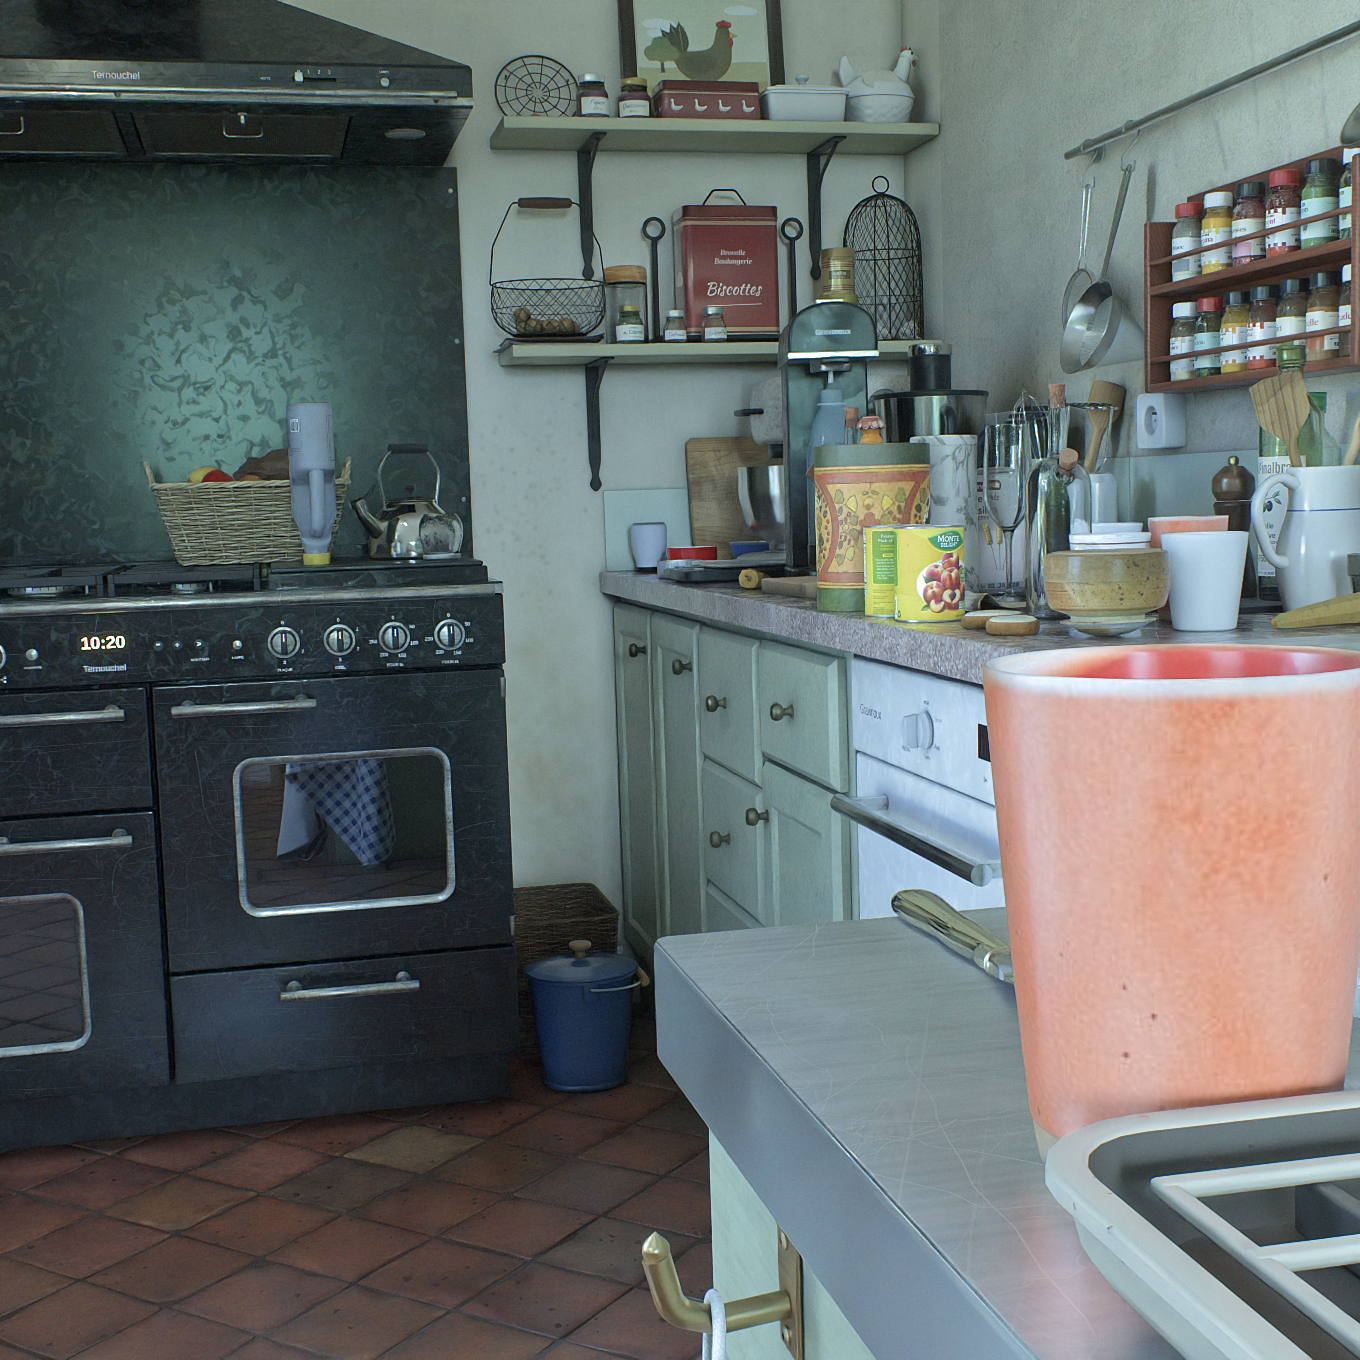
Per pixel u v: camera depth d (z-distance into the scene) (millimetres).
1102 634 1639
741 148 3435
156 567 3103
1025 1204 351
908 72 3425
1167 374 2479
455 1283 2321
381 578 2816
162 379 3267
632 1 3386
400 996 2851
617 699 3478
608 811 3542
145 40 2786
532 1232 2474
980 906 1771
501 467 3430
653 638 3121
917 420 2875
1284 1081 338
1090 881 338
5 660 2666
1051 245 2922
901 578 1909
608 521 3481
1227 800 325
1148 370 2473
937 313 3424
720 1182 562
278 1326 2220
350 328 3335
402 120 2937
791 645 2345
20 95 2709
